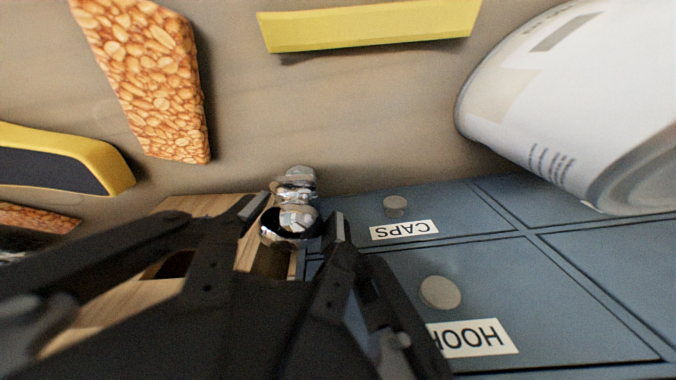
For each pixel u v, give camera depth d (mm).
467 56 117
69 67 108
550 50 85
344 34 99
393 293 81
